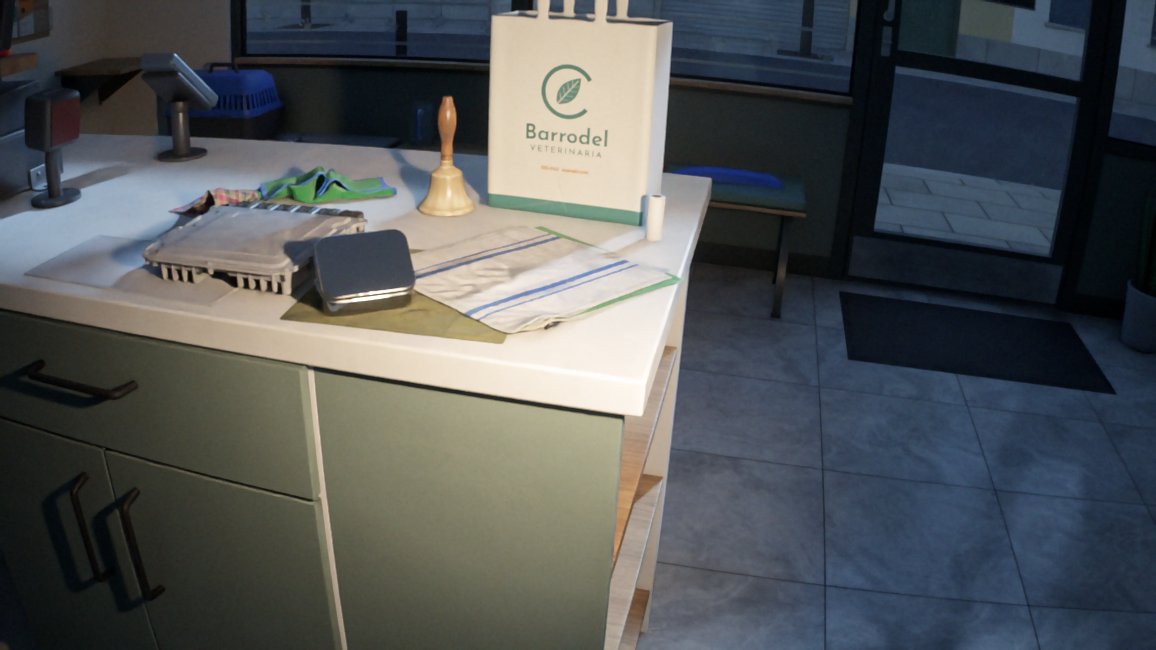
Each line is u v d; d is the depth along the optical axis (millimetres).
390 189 1301
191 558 1038
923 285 3634
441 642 1008
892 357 3011
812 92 3437
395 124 3913
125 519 991
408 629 1013
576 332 889
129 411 966
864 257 3651
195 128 3623
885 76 3347
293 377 884
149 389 943
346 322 885
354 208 1245
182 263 936
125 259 1027
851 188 3547
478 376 835
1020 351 3096
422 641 1015
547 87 1179
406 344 847
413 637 1016
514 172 1239
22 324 963
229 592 1044
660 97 1201
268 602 1031
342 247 899
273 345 879
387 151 1569
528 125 1207
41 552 1136
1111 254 3367
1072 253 3403
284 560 993
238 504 976
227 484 968
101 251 1052
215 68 3964
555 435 859
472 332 876
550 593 938
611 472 860
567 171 1216
